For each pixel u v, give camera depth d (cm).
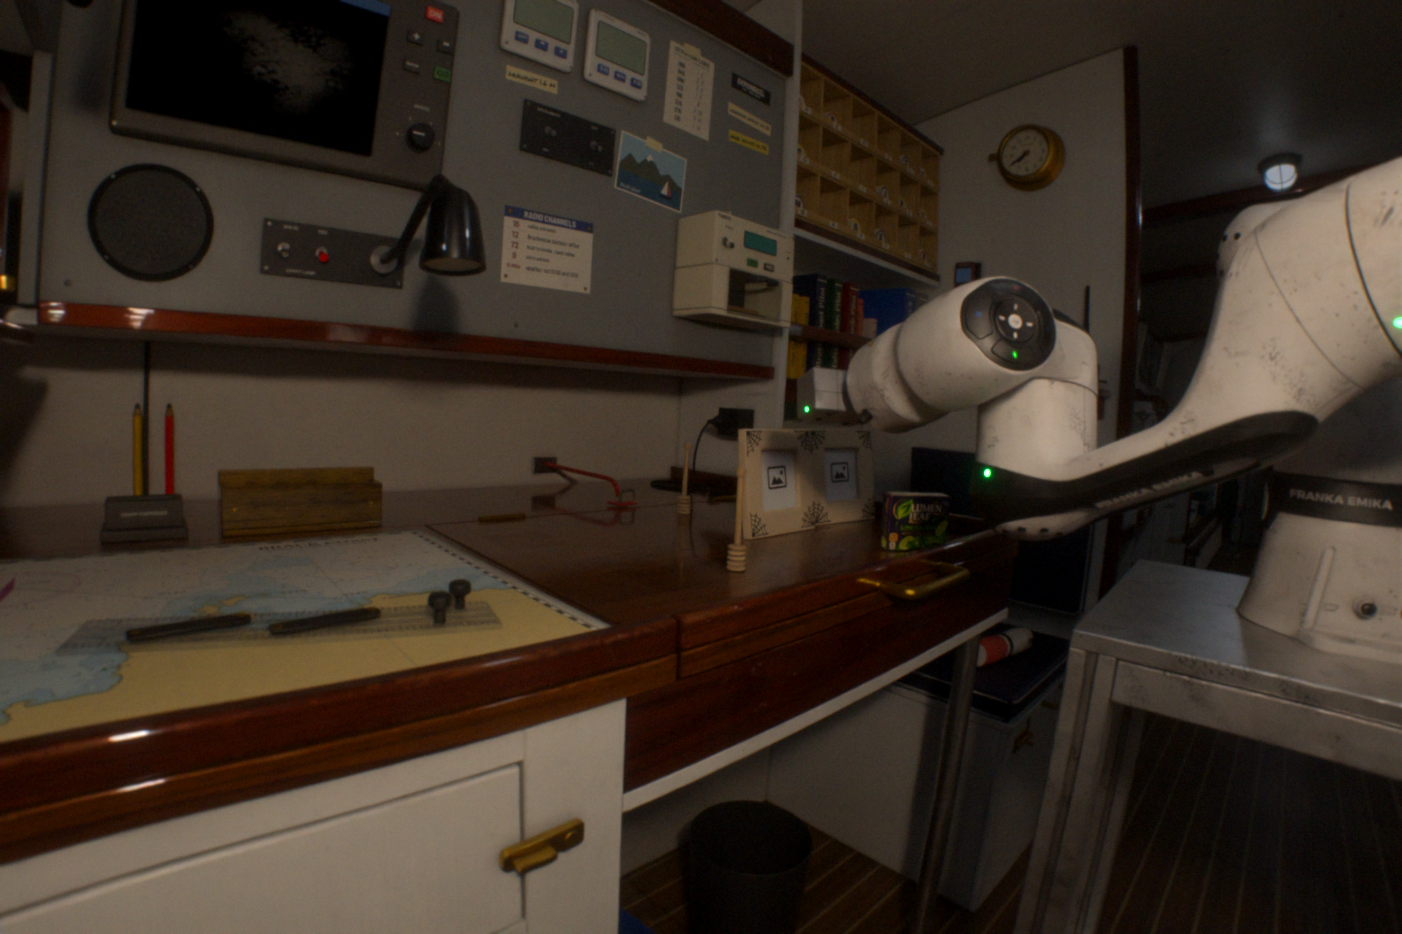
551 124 90.0
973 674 93.0
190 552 59.4
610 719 43.1
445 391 110.1
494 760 37.2
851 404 61.2
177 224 60.3
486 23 81.8
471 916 36.4
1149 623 52.6
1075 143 149.5
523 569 65.5
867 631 64.9
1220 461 34.2
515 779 38.2
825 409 60.7
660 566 70.4
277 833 29.0
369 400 101.4
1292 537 50.1
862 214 155.6
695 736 49.0
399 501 96.8
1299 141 177.4
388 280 77.0
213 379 85.1
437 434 109.8
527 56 85.5
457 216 49.1
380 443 103.2
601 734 42.7
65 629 38.0
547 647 39.3
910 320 49.9
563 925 41.5
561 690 39.7
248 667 37.0
